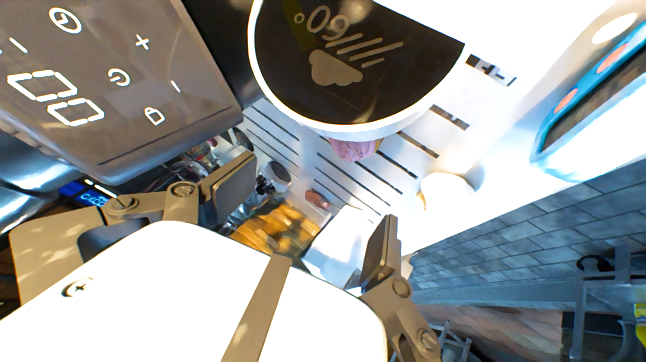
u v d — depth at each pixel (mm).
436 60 92
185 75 142
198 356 52
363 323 72
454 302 2348
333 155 331
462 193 202
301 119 100
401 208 319
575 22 116
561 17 118
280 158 460
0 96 101
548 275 1318
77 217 84
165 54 132
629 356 968
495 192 209
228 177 110
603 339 1223
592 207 928
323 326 67
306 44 103
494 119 167
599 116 87
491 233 1354
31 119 109
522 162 176
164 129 145
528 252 1288
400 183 282
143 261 65
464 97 168
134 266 63
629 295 897
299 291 73
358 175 328
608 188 854
